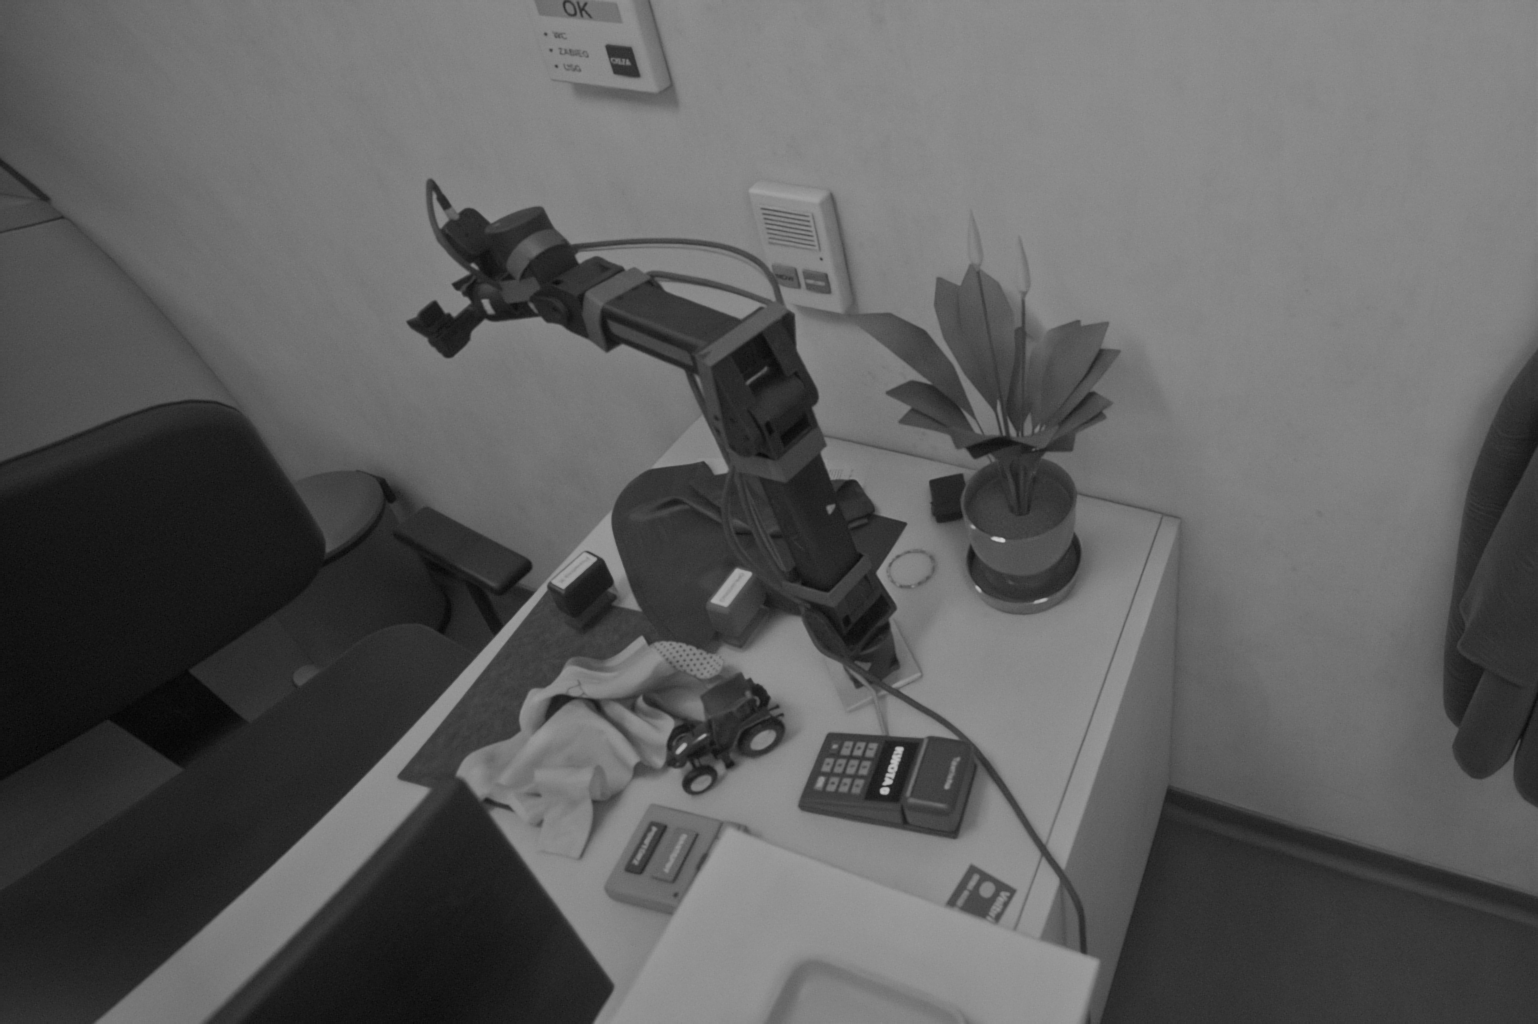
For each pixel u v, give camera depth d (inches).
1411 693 55.34
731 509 53.57
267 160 61.63
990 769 42.12
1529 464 39.79
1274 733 61.57
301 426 81.12
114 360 75.15
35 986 49.14
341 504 75.05
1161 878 66.61
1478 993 60.47
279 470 54.73
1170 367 47.59
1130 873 57.48
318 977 22.48
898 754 41.38
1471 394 43.00
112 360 75.06
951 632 47.88
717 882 27.17
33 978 49.38
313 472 85.40
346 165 59.37
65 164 68.05
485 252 43.06
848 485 55.49
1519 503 40.12
